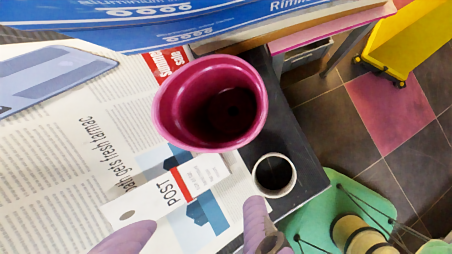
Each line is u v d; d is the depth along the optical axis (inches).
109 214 9.87
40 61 10.80
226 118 13.53
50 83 10.69
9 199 9.70
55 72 10.84
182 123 10.07
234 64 12.10
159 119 8.82
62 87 10.78
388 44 45.72
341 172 45.06
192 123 10.88
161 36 9.69
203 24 10.55
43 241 9.74
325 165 43.81
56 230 9.88
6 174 9.82
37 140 10.25
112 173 10.71
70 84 10.89
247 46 15.39
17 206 9.72
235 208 12.51
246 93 14.71
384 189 48.68
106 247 3.38
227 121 13.51
